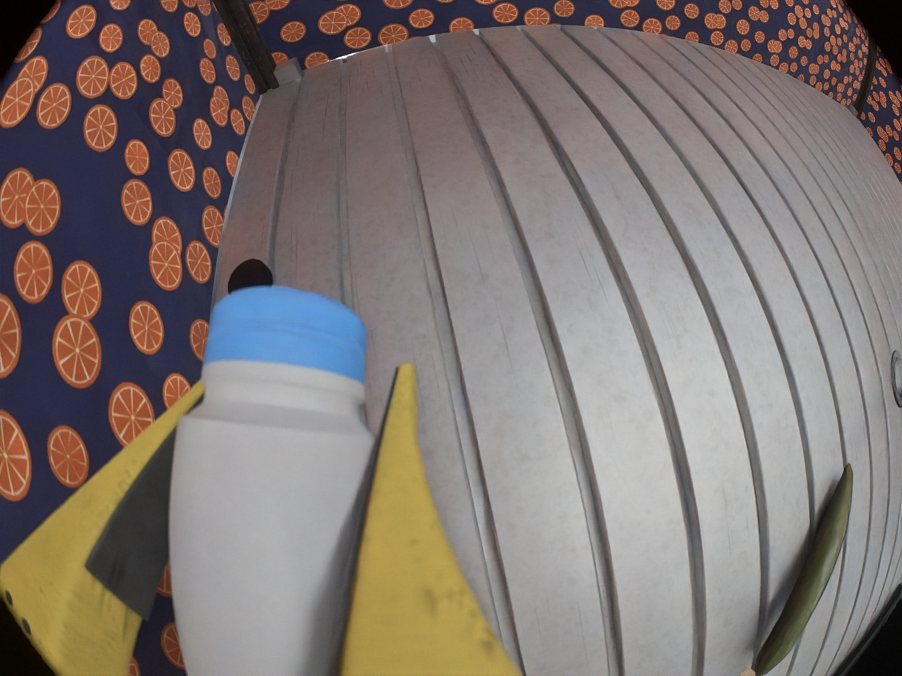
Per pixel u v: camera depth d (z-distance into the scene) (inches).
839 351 7.27
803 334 7.75
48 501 2.72
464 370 8.66
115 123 5.27
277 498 2.05
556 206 10.02
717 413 7.52
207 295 10.10
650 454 7.47
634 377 8.14
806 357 7.50
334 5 12.00
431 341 9.00
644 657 5.55
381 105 12.70
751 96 12.09
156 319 7.50
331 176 11.45
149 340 7.12
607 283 9.03
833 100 13.57
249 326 2.54
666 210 9.69
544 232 9.74
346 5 12.20
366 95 13.16
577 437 8.29
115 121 5.24
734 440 7.20
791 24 8.49
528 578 6.86
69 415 4.03
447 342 9.45
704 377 7.88
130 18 3.87
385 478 2.33
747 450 7.07
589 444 7.75
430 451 8.10
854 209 9.05
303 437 2.29
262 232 10.97
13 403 2.44
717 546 6.34
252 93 13.95
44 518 2.42
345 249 10.83
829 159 10.34
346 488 2.39
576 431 8.34
